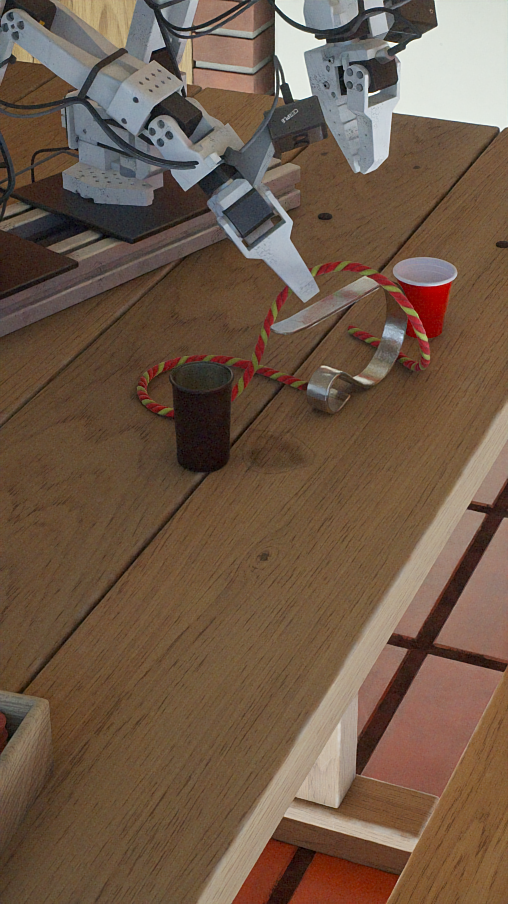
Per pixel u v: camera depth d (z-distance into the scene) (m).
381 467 1.277
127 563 1.179
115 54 1.318
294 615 1.122
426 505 1.233
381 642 1.149
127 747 1.014
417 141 1.837
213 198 1.337
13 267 1.465
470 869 1.364
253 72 3.168
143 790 0.982
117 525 1.215
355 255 1.594
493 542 2.568
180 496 1.247
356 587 1.148
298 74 3.127
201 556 1.180
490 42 2.961
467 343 1.443
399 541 1.194
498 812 1.419
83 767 0.999
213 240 1.613
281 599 1.137
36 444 1.309
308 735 1.036
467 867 1.366
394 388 1.379
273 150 1.333
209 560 1.176
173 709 1.043
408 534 1.201
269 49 3.208
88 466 1.282
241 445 1.305
